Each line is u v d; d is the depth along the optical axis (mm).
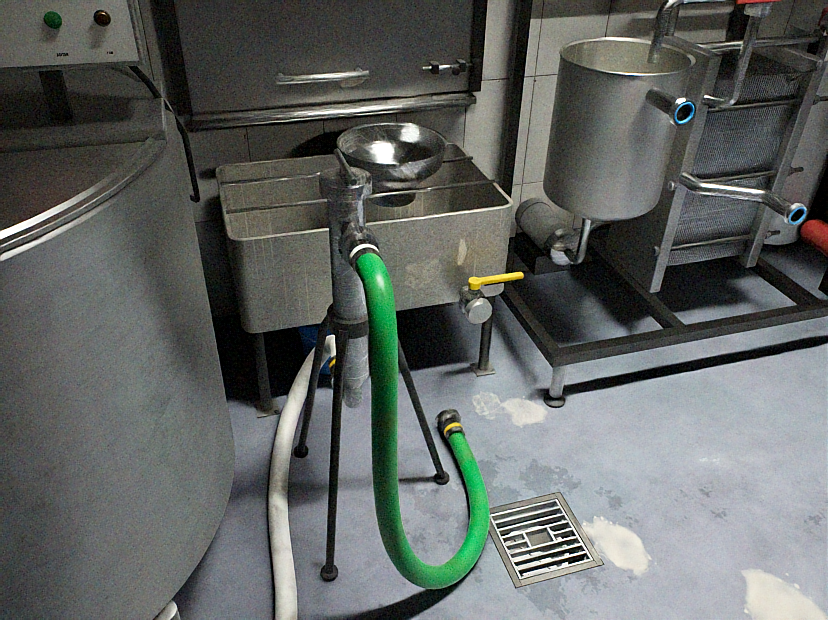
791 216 1995
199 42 2012
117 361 1096
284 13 2034
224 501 1578
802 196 2582
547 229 2400
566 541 1821
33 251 910
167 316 1205
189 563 1441
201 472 1423
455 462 2027
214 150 2237
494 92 2404
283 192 2295
